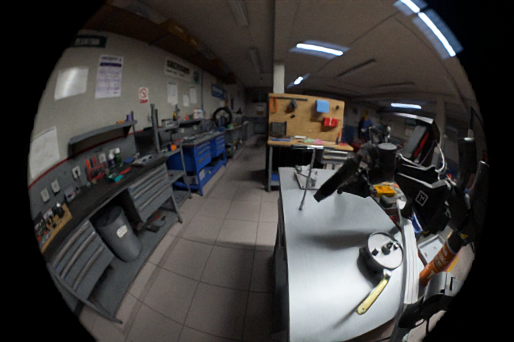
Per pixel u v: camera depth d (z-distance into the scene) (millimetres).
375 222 409
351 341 315
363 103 7436
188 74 2164
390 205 559
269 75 5420
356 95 6454
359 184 306
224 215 1795
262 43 2494
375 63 2019
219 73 3144
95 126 658
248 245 1353
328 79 4878
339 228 413
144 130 1318
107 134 846
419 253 251
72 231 219
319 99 2057
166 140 1961
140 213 909
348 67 3049
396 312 91
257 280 982
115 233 645
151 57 1110
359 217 450
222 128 2996
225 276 1002
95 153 717
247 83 7018
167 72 1570
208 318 618
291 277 272
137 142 1344
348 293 202
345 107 7805
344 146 1936
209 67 2580
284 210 522
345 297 195
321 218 469
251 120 8943
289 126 2319
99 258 380
